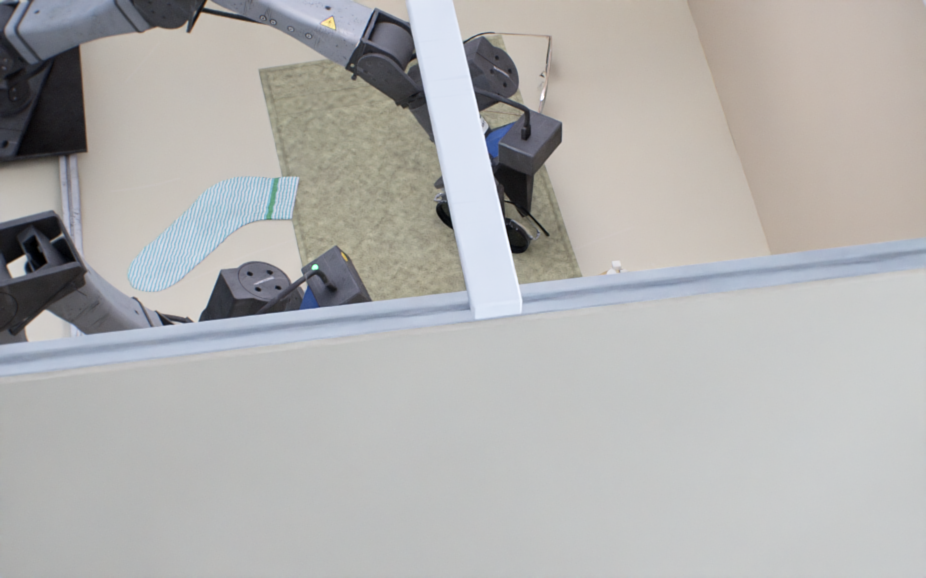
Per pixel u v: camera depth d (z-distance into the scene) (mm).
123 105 2813
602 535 1880
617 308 1653
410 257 2649
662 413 1761
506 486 1803
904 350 1748
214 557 1815
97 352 1632
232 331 1640
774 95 2558
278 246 2664
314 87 2830
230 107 2812
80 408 1641
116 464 1699
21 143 2733
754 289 1666
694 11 2909
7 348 1625
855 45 2225
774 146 2585
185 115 2803
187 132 2784
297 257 2653
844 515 1916
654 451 1799
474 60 2478
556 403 1729
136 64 2860
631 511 1860
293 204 2697
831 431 1817
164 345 1637
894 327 1723
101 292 2143
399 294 2612
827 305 1689
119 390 1632
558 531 1865
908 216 2121
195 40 2890
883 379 1773
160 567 1813
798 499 1886
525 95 2830
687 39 2898
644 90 2837
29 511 1727
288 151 2758
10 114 2745
